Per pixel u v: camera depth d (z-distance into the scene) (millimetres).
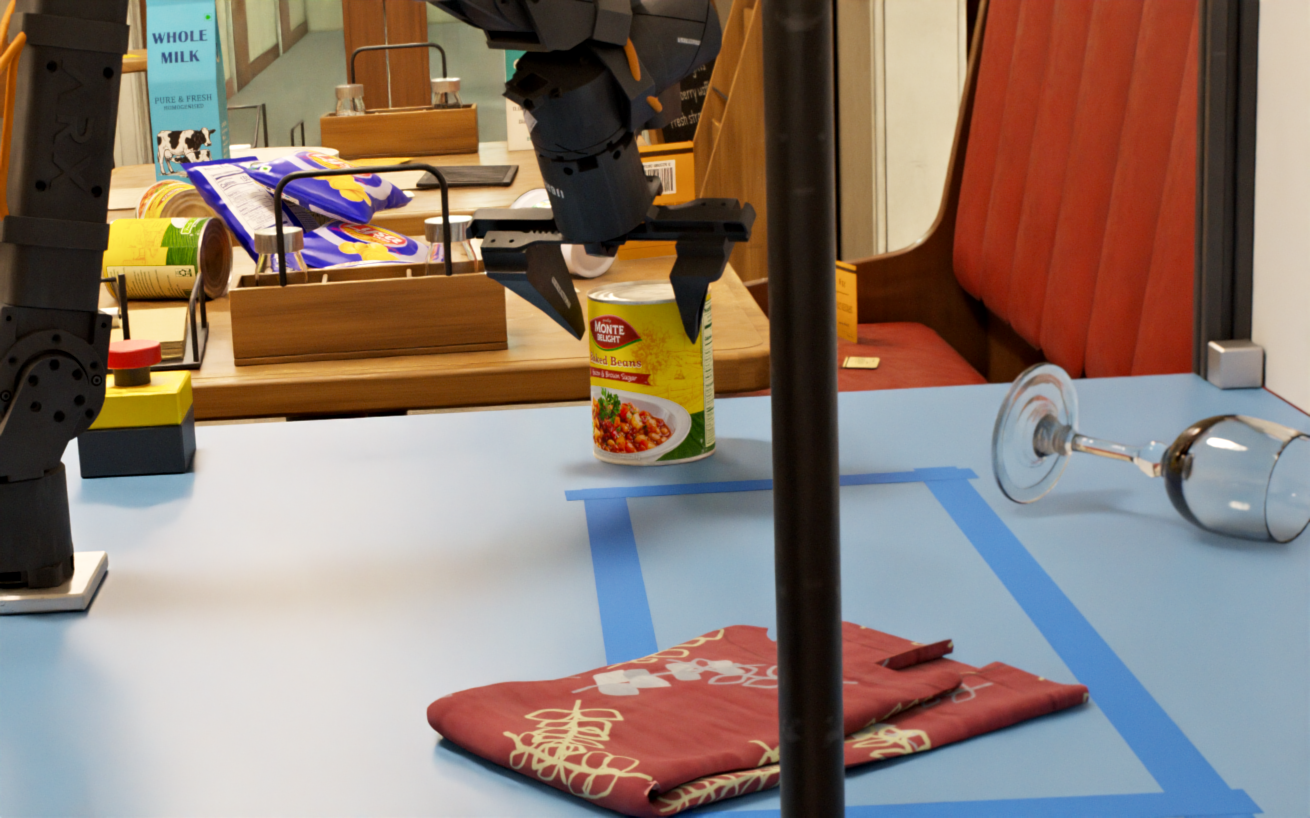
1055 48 2928
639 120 1354
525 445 1552
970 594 1170
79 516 1451
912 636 1113
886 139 5174
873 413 1571
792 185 637
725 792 924
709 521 1337
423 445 1573
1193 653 1062
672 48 1342
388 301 1883
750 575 1229
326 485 1484
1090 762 944
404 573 1278
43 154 1227
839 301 3315
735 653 1079
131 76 7557
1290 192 1495
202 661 1153
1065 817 891
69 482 1541
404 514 1401
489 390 1833
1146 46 2547
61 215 1237
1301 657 1047
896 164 5183
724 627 1147
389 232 2247
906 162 5181
